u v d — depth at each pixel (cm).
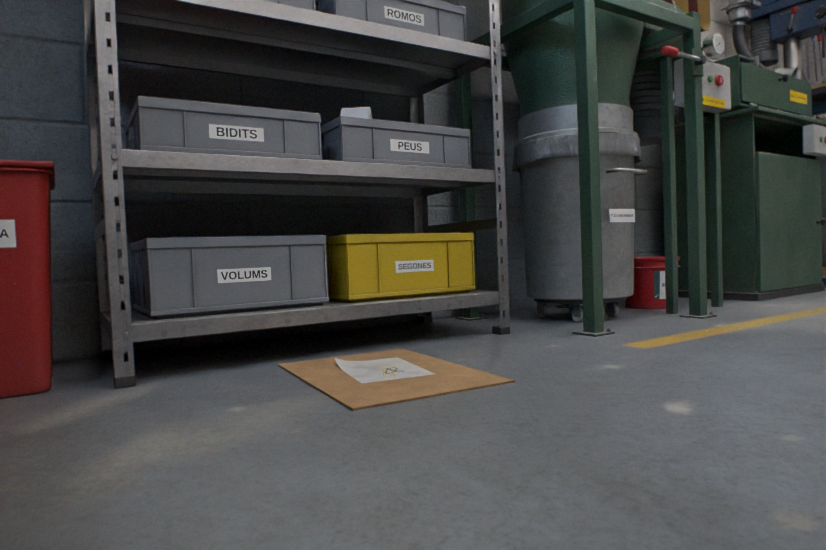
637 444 66.8
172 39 140.8
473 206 197.1
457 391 95.3
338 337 166.5
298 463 65.1
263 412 87.5
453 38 155.8
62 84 140.2
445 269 155.7
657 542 44.4
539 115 175.8
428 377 106.1
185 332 114.8
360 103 184.5
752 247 222.2
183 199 156.1
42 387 105.7
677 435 69.3
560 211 173.6
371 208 187.3
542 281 180.1
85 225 143.6
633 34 171.3
